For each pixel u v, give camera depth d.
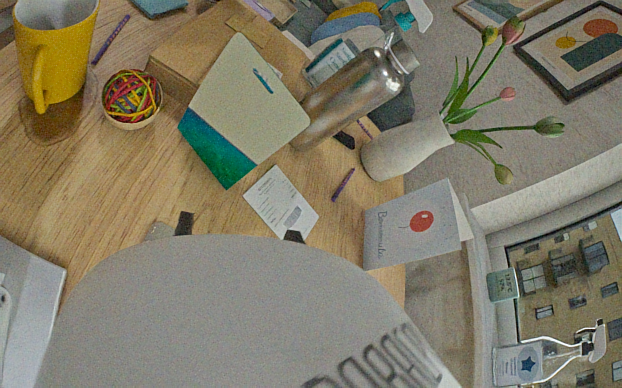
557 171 0.444
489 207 0.589
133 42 0.243
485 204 0.584
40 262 0.116
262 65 0.173
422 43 1.380
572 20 0.503
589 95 0.413
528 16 0.716
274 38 0.395
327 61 0.444
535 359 0.316
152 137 0.233
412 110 0.969
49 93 0.141
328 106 0.318
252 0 0.705
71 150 0.167
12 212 0.113
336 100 0.309
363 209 0.460
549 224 0.525
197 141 0.254
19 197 0.121
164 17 0.290
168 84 0.248
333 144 0.470
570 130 0.446
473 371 0.353
